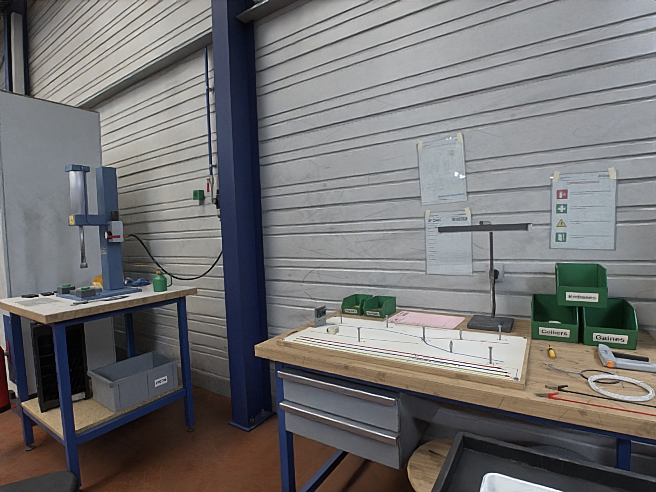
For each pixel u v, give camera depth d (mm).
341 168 1900
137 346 3208
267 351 1225
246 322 2186
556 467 366
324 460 1785
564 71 1330
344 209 1905
